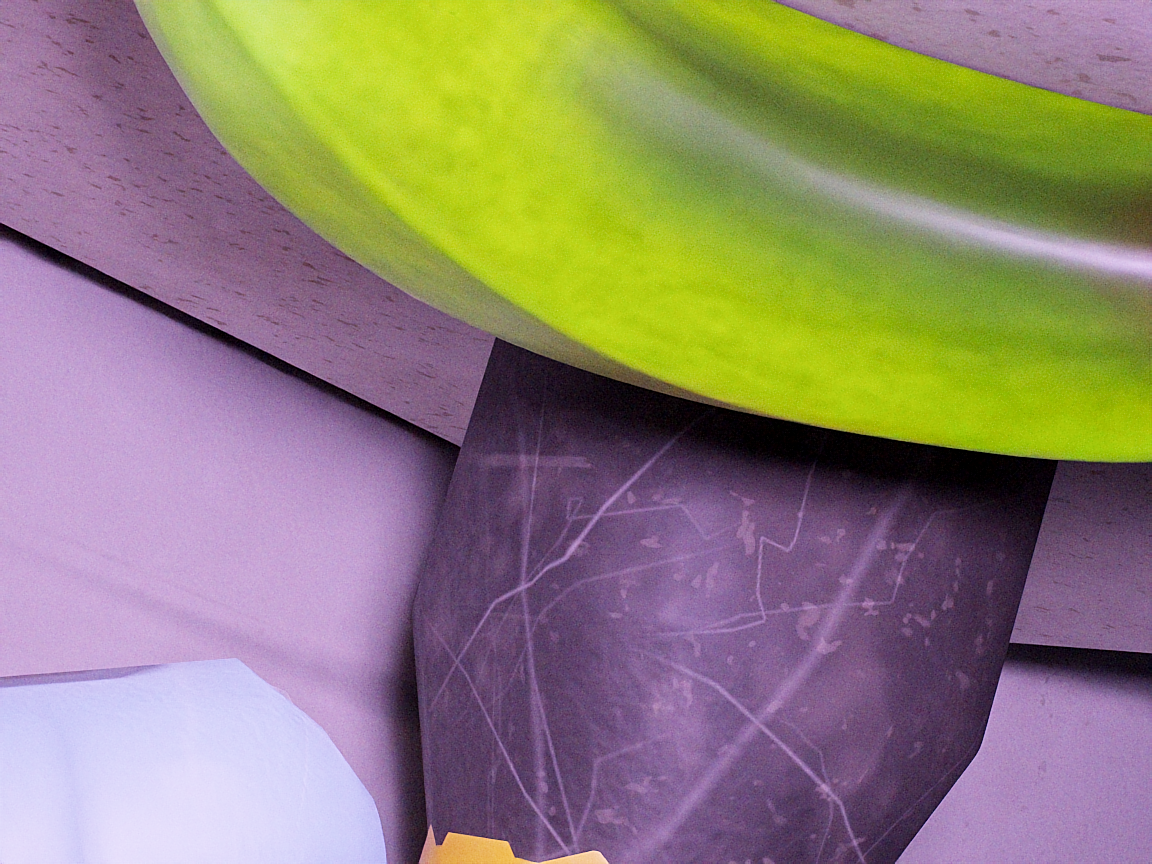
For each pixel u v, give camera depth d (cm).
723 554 26.0
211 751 8.9
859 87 20.9
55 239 32.8
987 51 21.2
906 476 26.5
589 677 26.2
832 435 26.3
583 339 20.5
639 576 26.1
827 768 26.3
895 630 26.3
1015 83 21.4
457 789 27.0
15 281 35.5
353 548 38.4
